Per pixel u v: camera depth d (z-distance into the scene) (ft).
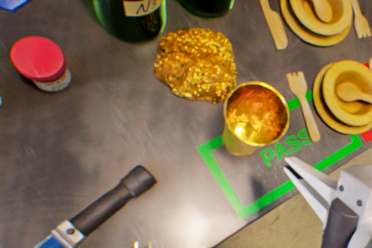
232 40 1.927
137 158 1.657
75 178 1.549
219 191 1.781
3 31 1.527
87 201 1.554
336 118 2.062
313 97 2.035
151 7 1.515
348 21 2.110
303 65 2.075
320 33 2.028
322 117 2.030
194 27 1.856
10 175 1.462
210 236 1.732
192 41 1.713
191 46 1.698
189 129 1.769
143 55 1.736
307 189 1.288
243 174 1.841
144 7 1.486
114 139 1.631
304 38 2.060
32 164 1.497
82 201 1.547
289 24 2.036
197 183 1.745
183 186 1.718
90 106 1.613
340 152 2.084
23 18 1.563
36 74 1.387
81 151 1.573
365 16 2.309
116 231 1.580
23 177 1.478
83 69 1.625
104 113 1.631
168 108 1.745
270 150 1.917
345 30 2.181
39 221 1.477
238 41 1.940
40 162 1.508
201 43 1.724
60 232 1.431
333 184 1.194
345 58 2.198
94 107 1.619
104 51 1.670
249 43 1.963
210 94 1.783
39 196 1.489
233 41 1.929
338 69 2.032
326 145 2.056
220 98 1.807
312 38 2.079
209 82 1.747
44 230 1.479
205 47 1.724
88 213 1.470
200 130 1.789
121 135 1.645
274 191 1.891
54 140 1.540
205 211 1.740
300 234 4.982
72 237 1.435
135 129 1.672
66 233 1.429
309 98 2.057
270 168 1.903
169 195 1.687
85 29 1.653
